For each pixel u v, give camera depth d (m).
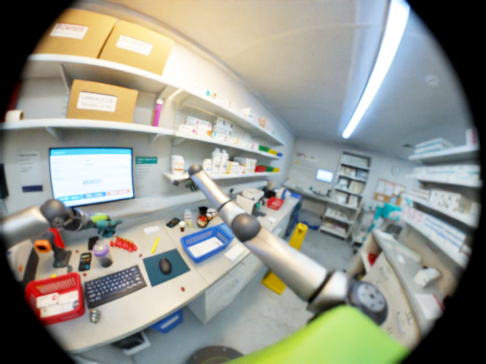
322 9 0.173
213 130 0.947
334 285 0.133
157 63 0.357
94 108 0.242
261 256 0.257
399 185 1.463
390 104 0.520
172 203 0.830
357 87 0.604
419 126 0.422
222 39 0.527
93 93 0.215
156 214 0.761
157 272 0.395
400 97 0.374
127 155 0.466
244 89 1.144
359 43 0.250
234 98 1.078
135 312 0.198
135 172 0.608
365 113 0.881
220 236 0.771
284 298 0.991
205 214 0.814
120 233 0.522
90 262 0.258
